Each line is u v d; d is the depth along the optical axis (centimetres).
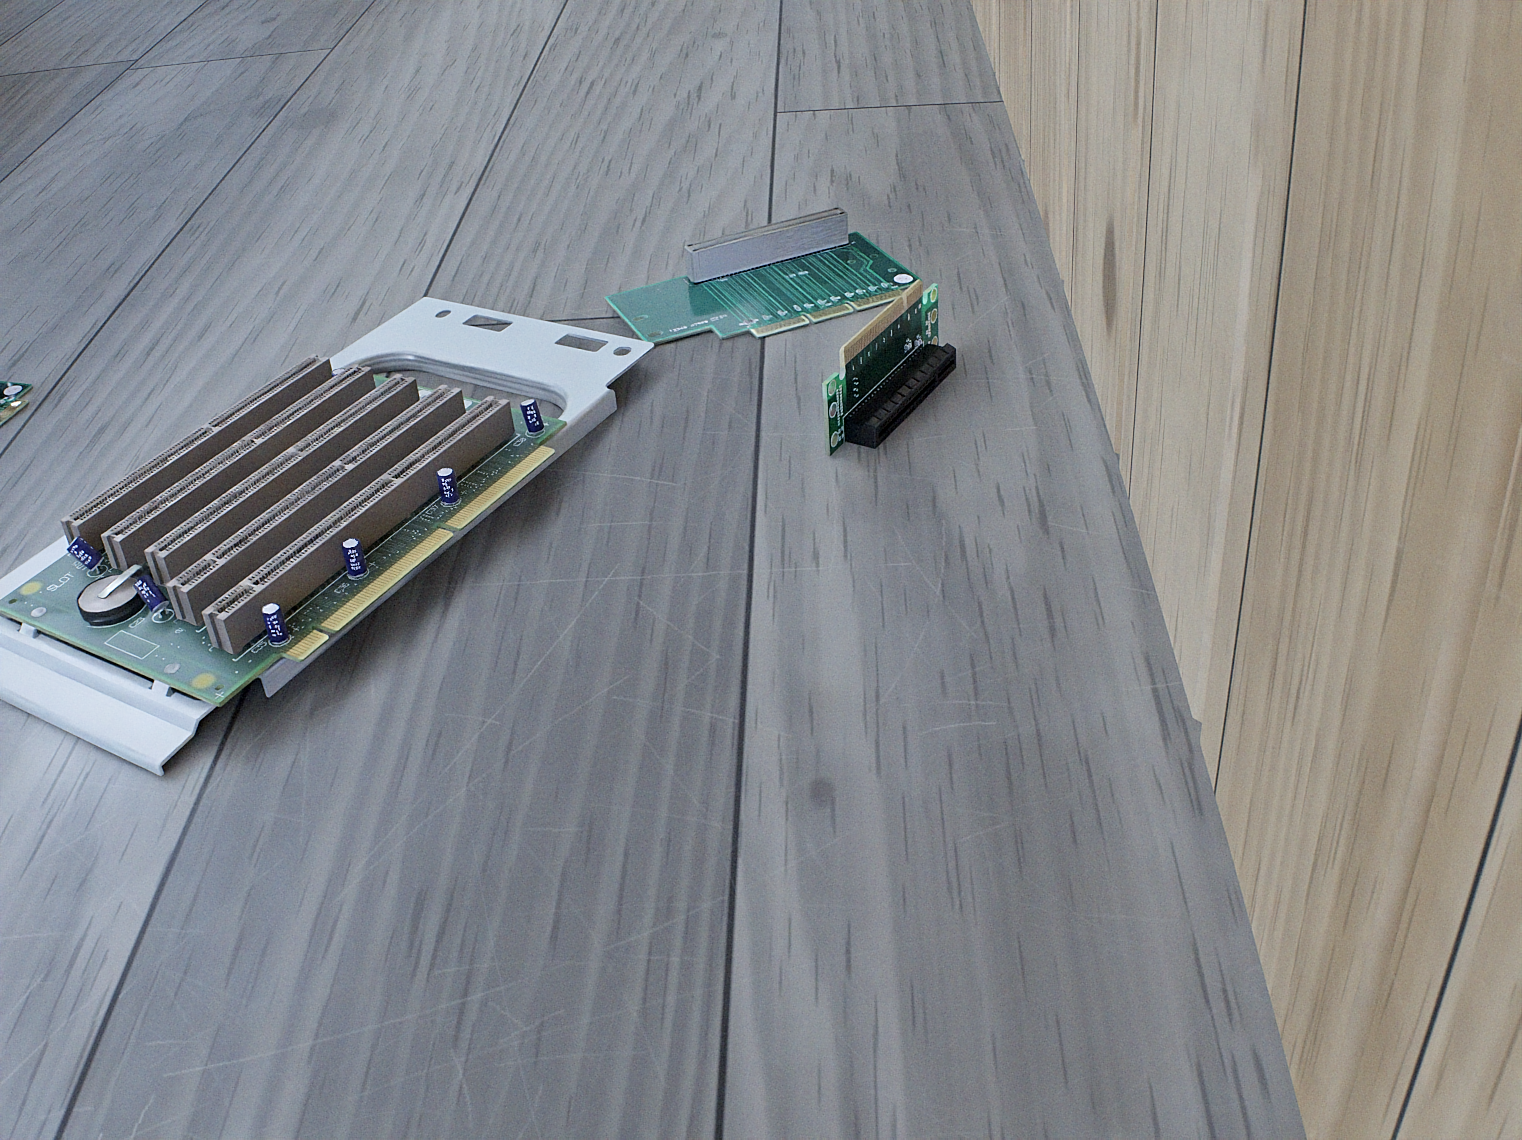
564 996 36.4
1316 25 28.2
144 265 74.8
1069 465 53.7
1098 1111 32.7
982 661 45.4
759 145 81.2
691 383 60.4
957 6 100.1
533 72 94.7
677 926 38.0
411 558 49.8
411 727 44.9
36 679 47.2
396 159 83.9
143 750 44.1
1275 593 33.6
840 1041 34.8
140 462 58.8
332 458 54.1
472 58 98.3
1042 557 49.4
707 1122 33.3
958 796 41.0
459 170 81.6
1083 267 59.2
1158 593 47.2
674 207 75.1
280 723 45.4
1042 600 47.6
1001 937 36.9
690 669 46.1
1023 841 39.4
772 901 38.4
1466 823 22.7
